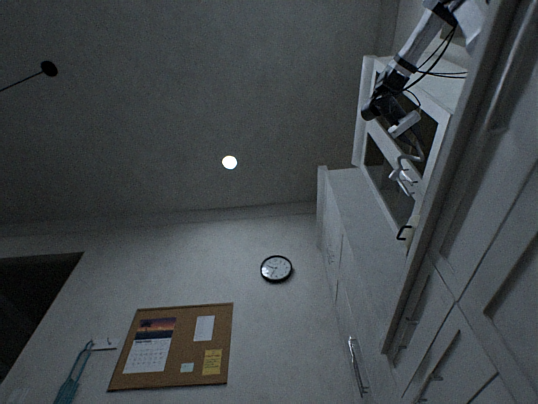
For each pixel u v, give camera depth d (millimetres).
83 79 2480
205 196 3287
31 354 2294
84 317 2516
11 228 3462
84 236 3351
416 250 783
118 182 3139
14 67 2408
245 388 1982
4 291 4273
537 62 422
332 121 2772
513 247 484
